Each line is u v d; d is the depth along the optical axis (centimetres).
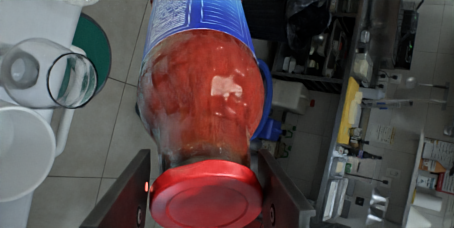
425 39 284.9
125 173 11.9
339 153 259.8
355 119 277.7
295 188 10.7
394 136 283.8
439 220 255.1
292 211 9.6
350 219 289.1
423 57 283.2
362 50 272.5
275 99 292.2
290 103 284.2
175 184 12.9
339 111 246.1
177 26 18.9
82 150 161.2
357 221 286.0
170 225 15.1
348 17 272.5
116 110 175.4
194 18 19.3
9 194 38.0
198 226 15.6
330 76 277.7
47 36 50.1
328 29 317.7
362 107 296.6
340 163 259.0
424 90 278.4
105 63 112.4
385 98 293.3
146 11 181.5
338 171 258.8
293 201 9.6
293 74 284.8
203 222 15.3
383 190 280.4
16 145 45.9
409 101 263.0
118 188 10.3
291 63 315.7
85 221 8.0
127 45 174.5
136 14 176.0
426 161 256.4
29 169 42.2
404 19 260.7
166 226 15.1
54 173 149.9
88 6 151.1
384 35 261.7
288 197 10.1
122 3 167.1
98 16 156.6
